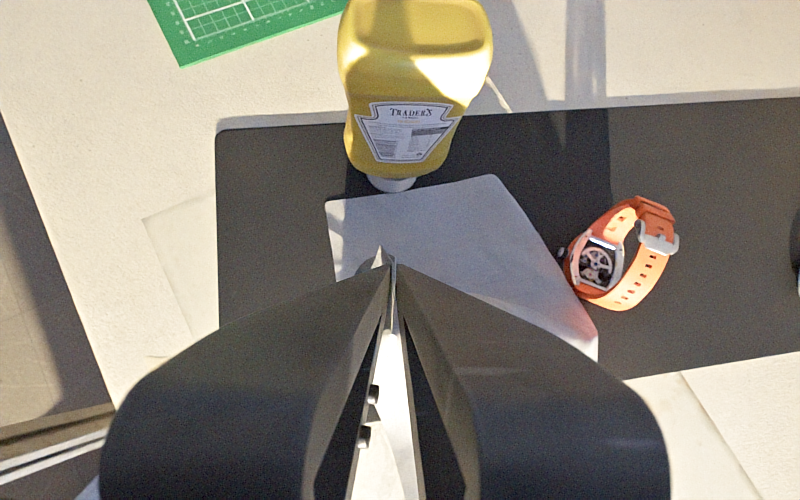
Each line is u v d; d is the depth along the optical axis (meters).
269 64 0.326
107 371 0.257
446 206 0.308
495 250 0.299
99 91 0.303
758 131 0.363
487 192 0.308
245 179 0.296
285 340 0.054
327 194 0.300
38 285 0.943
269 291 0.278
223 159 0.298
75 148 0.290
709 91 0.372
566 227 0.316
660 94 0.364
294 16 0.336
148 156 0.295
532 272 0.291
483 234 0.302
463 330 0.061
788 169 0.356
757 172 0.351
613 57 0.369
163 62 0.315
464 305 0.074
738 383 0.304
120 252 0.276
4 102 0.293
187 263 0.279
